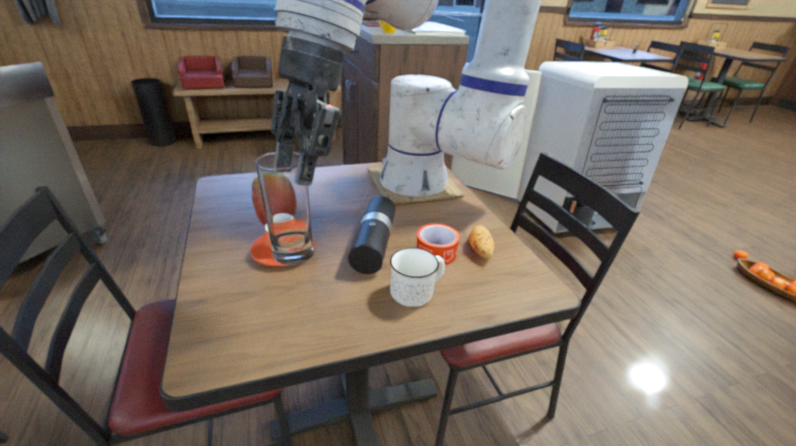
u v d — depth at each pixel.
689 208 2.826
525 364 1.599
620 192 2.316
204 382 0.600
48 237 1.843
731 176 3.365
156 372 0.946
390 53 1.824
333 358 0.650
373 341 0.685
